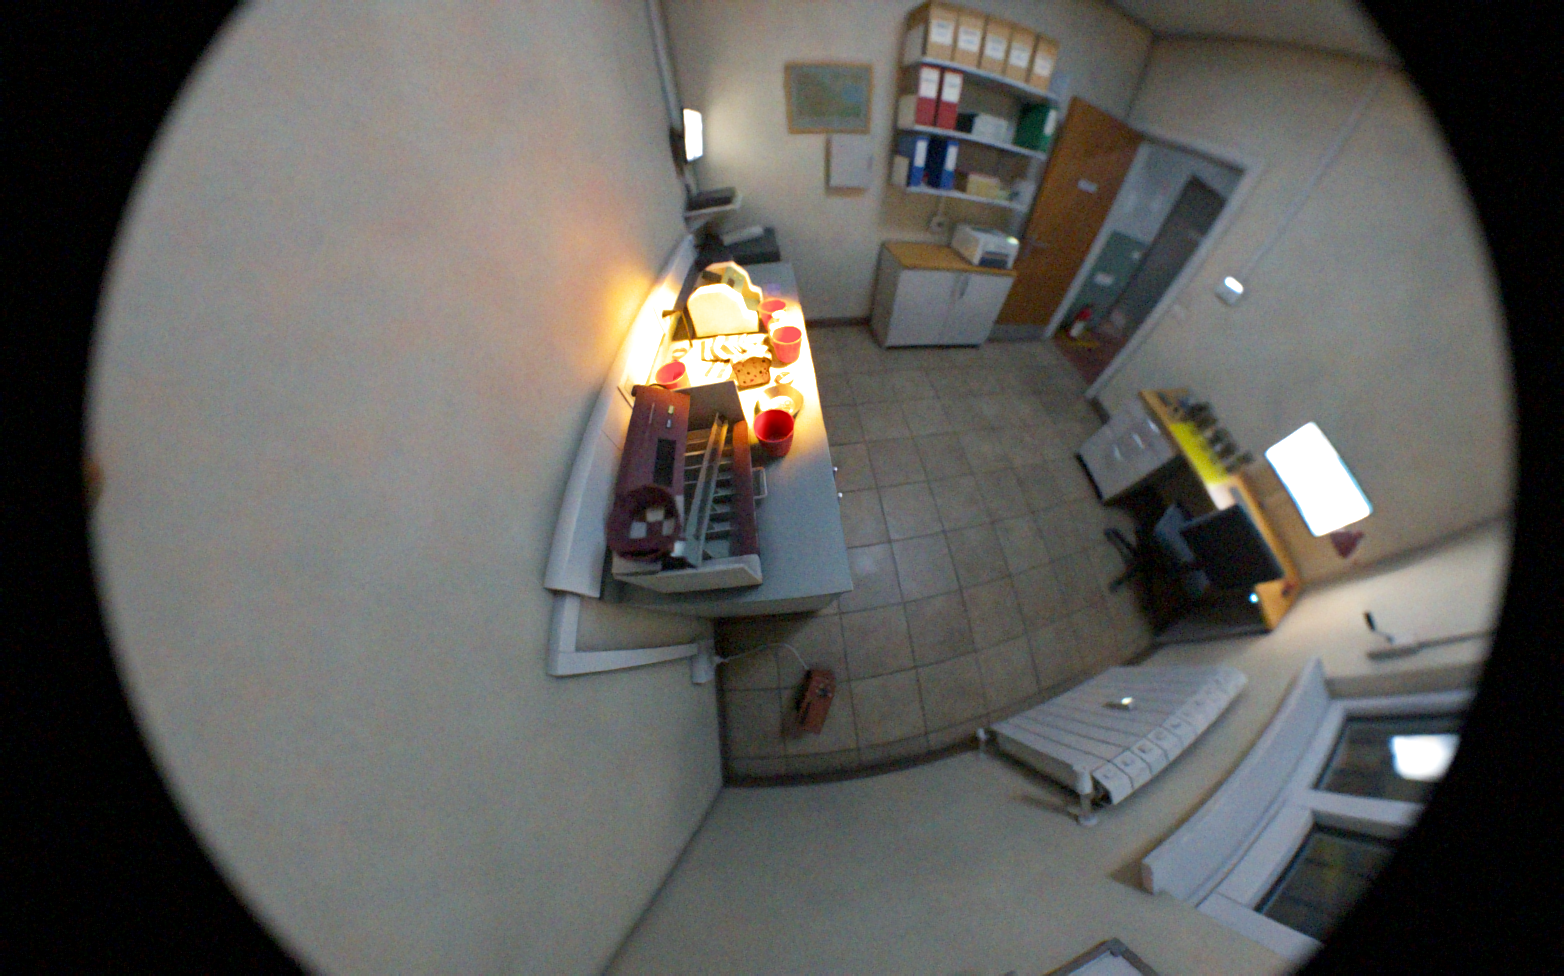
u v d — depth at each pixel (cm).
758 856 44.3
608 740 40.8
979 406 202.7
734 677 117.8
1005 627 121.7
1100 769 35.7
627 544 40.7
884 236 190.4
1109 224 144.9
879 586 139.9
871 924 21.2
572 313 52.4
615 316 70.8
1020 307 215.9
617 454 62.9
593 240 57.1
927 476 173.0
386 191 11.2
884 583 140.6
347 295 10.7
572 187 45.3
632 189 72.9
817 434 82.2
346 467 12.2
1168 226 165.3
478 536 28.4
